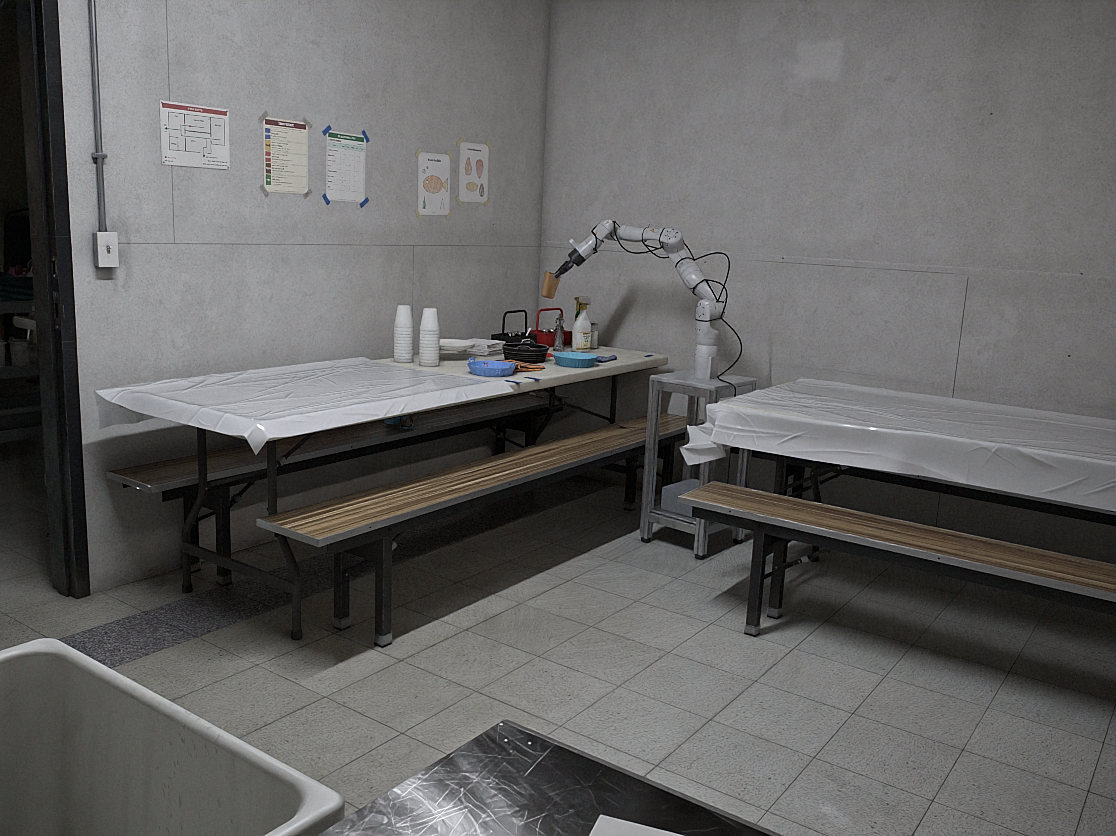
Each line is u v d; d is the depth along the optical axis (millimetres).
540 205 5157
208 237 3559
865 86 4109
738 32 4403
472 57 4555
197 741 968
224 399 3145
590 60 4875
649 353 4751
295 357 3973
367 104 4078
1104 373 3735
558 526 4382
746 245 4523
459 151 4581
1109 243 3666
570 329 5174
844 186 4219
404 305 4103
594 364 4303
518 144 4930
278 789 898
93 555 3381
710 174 4579
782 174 4374
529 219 5098
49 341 3186
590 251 4372
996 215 3881
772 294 4481
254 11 3570
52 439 3265
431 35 4318
